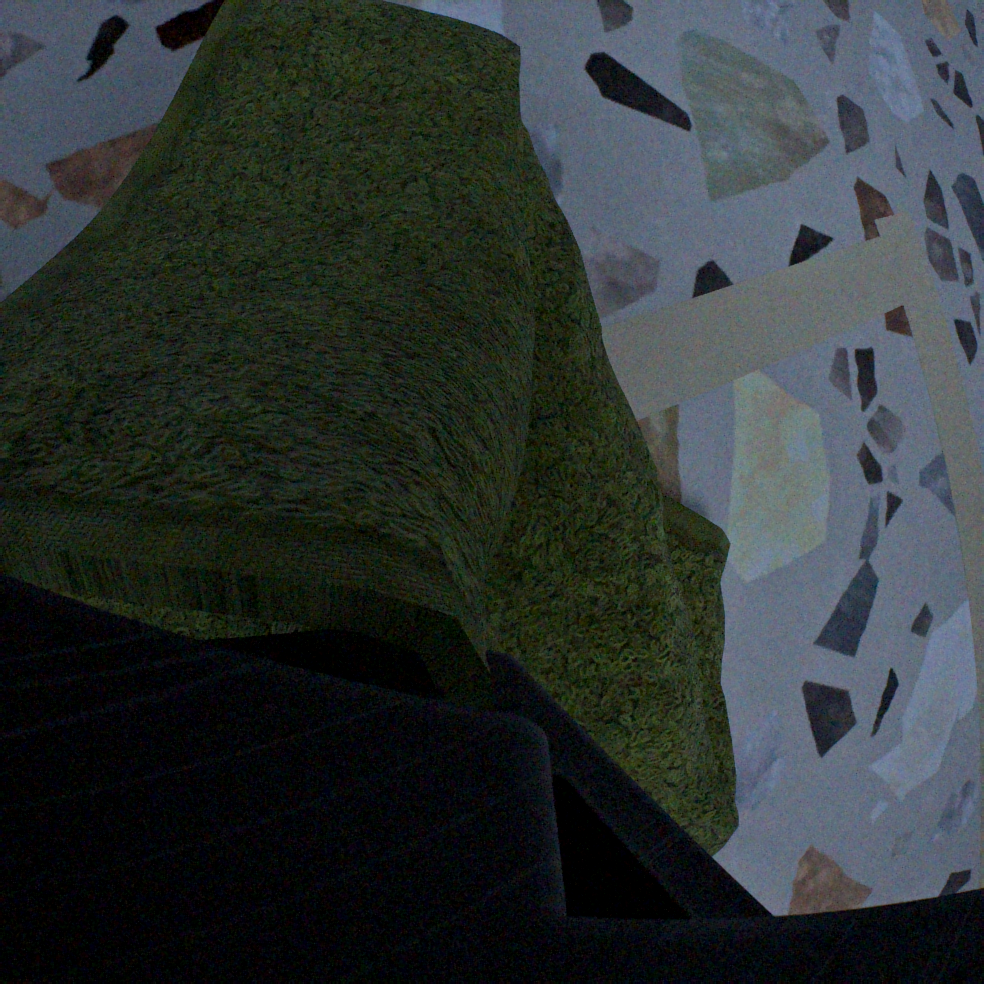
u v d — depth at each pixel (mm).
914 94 254
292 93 153
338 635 62
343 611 51
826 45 242
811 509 205
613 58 211
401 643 52
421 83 154
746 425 203
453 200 140
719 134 217
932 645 214
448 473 77
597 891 52
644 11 218
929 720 211
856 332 221
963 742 215
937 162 251
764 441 204
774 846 188
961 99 267
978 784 216
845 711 200
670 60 217
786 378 209
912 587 214
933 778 209
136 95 173
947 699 214
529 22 205
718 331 204
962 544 224
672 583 165
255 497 59
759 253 213
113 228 127
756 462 202
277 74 155
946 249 243
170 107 150
